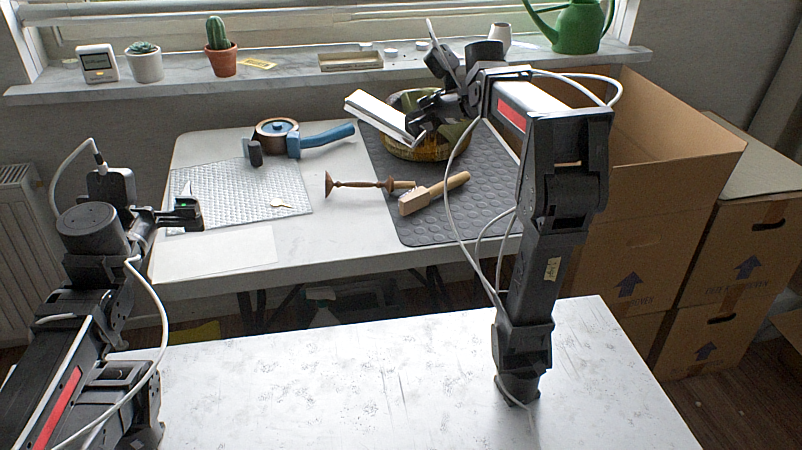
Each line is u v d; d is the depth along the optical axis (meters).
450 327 0.949
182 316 1.822
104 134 1.427
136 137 1.450
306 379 0.856
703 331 1.551
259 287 0.991
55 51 1.441
